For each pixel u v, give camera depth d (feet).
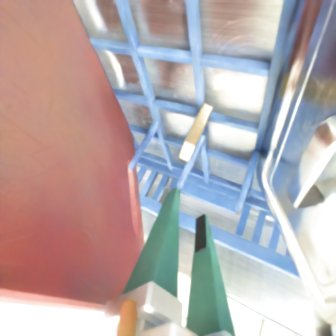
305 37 0.512
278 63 0.628
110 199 0.715
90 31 0.924
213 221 1.705
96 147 0.696
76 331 1.578
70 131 0.546
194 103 0.976
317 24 0.471
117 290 0.606
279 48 0.596
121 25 0.831
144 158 1.577
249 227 1.637
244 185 0.887
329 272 0.675
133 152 1.236
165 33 0.774
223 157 1.119
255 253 1.157
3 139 0.327
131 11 0.767
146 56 0.834
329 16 0.436
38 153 0.402
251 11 0.602
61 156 0.478
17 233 0.314
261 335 1.387
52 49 0.547
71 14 0.740
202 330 0.436
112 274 0.598
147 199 1.418
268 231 1.600
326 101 0.505
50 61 0.524
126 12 0.735
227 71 0.779
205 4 0.641
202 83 0.828
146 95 1.005
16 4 0.437
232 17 0.635
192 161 0.987
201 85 0.825
